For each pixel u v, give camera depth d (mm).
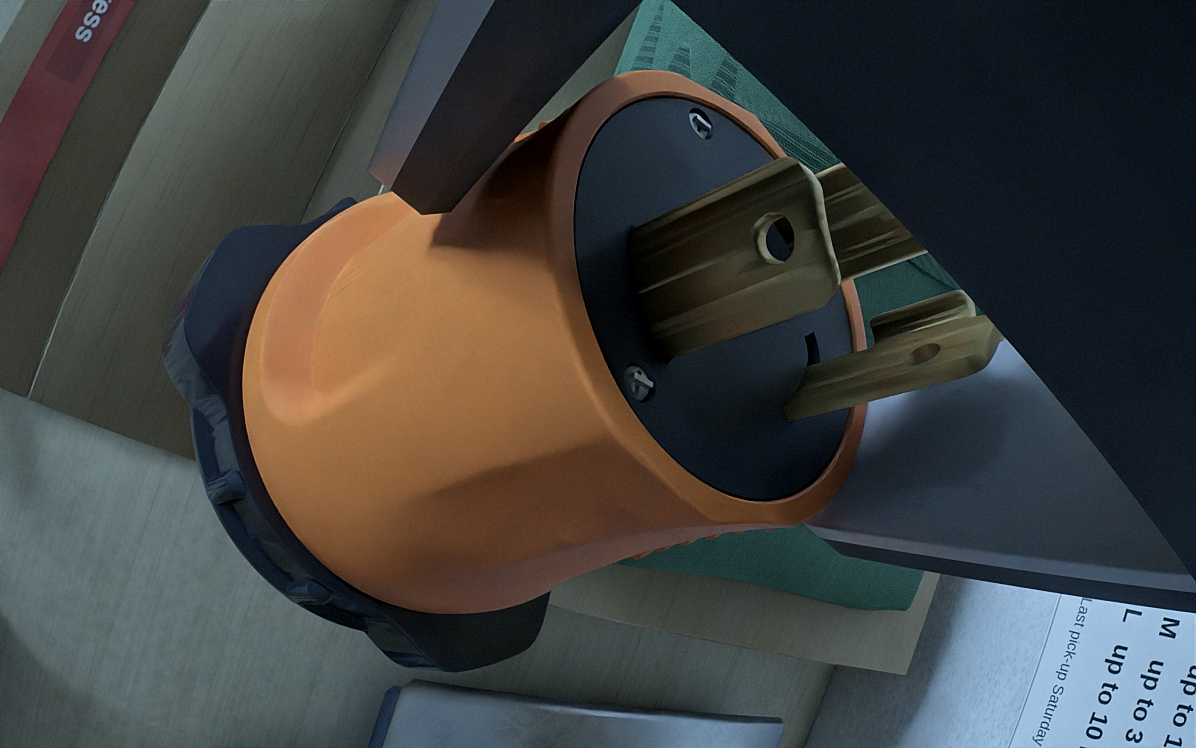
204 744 282
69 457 248
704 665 455
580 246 72
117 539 260
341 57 294
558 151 73
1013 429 75
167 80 255
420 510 91
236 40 268
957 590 503
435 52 52
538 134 81
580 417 71
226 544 286
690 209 72
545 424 75
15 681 236
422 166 70
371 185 309
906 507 81
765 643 377
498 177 81
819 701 534
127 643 263
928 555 78
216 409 106
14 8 218
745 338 85
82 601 252
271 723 300
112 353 253
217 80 266
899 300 354
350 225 111
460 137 61
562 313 69
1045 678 435
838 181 87
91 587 254
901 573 394
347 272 105
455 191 73
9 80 220
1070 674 425
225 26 264
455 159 64
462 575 100
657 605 330
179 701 276
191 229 267
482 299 76
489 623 122
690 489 74
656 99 85
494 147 62
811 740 534
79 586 252
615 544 90
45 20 224
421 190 75
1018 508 68
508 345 74
